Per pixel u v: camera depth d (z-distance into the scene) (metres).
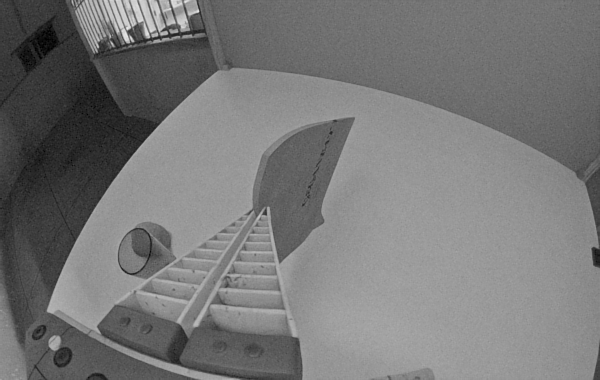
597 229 0.681
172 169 0.530
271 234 0.118
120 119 2.260
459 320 0.318
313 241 0.420
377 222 0.436
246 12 0.587
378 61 0.595
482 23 0.368
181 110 0.672
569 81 0.317
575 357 0.188
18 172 1.977
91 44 1.252
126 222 0.446
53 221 1.428
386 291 0.363
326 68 0.683
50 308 0.284
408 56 0.543
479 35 0.397
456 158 0.517
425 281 0.366
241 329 0.065
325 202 0.464
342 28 0.549
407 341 0.311
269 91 0.687
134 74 1.517
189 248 0.414
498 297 0.328
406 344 0.308
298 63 0.703
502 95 0.485
